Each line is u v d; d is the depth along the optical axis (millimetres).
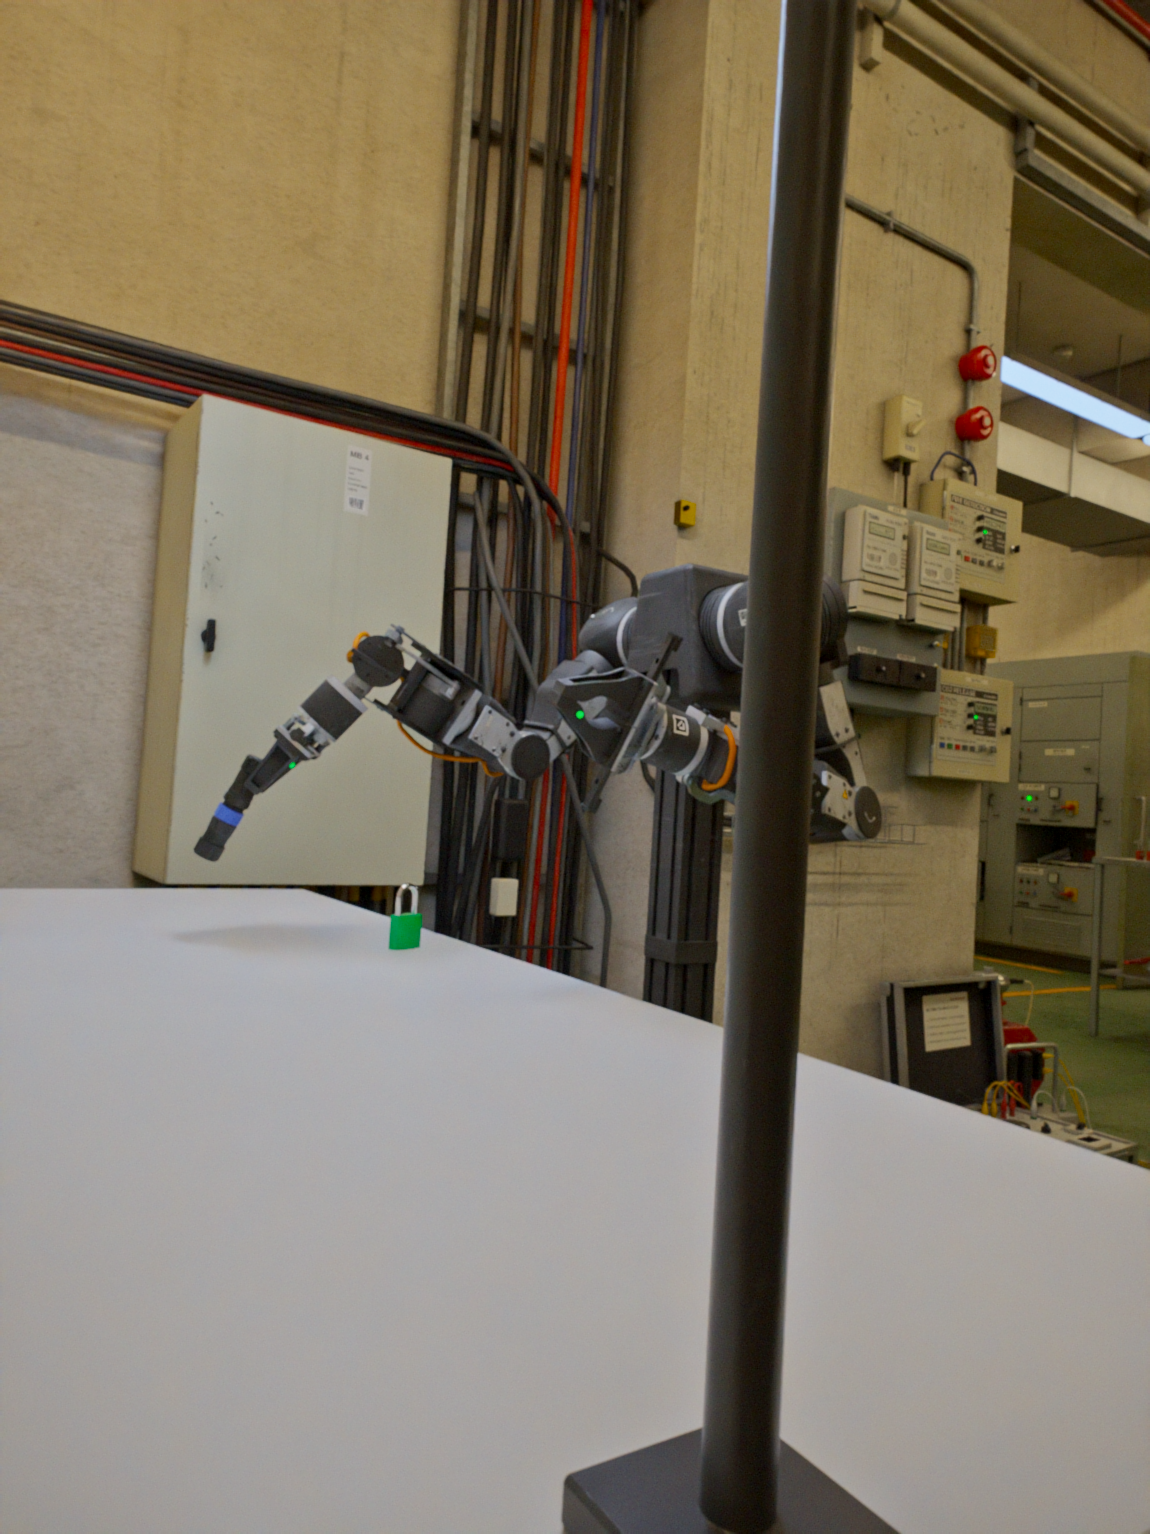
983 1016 3089
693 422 2543
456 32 2523
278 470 1983
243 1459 274
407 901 2415
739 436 2626
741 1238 242
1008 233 3231
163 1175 461
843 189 256
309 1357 323
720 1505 241
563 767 2388
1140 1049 4806
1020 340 6068
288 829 1993
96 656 2082
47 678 2035
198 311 2191
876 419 2906
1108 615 7896
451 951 1155
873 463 2900
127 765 2114
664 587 1228
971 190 3131
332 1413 295
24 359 1917
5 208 1999
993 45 3183
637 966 2519
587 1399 309
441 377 2471
